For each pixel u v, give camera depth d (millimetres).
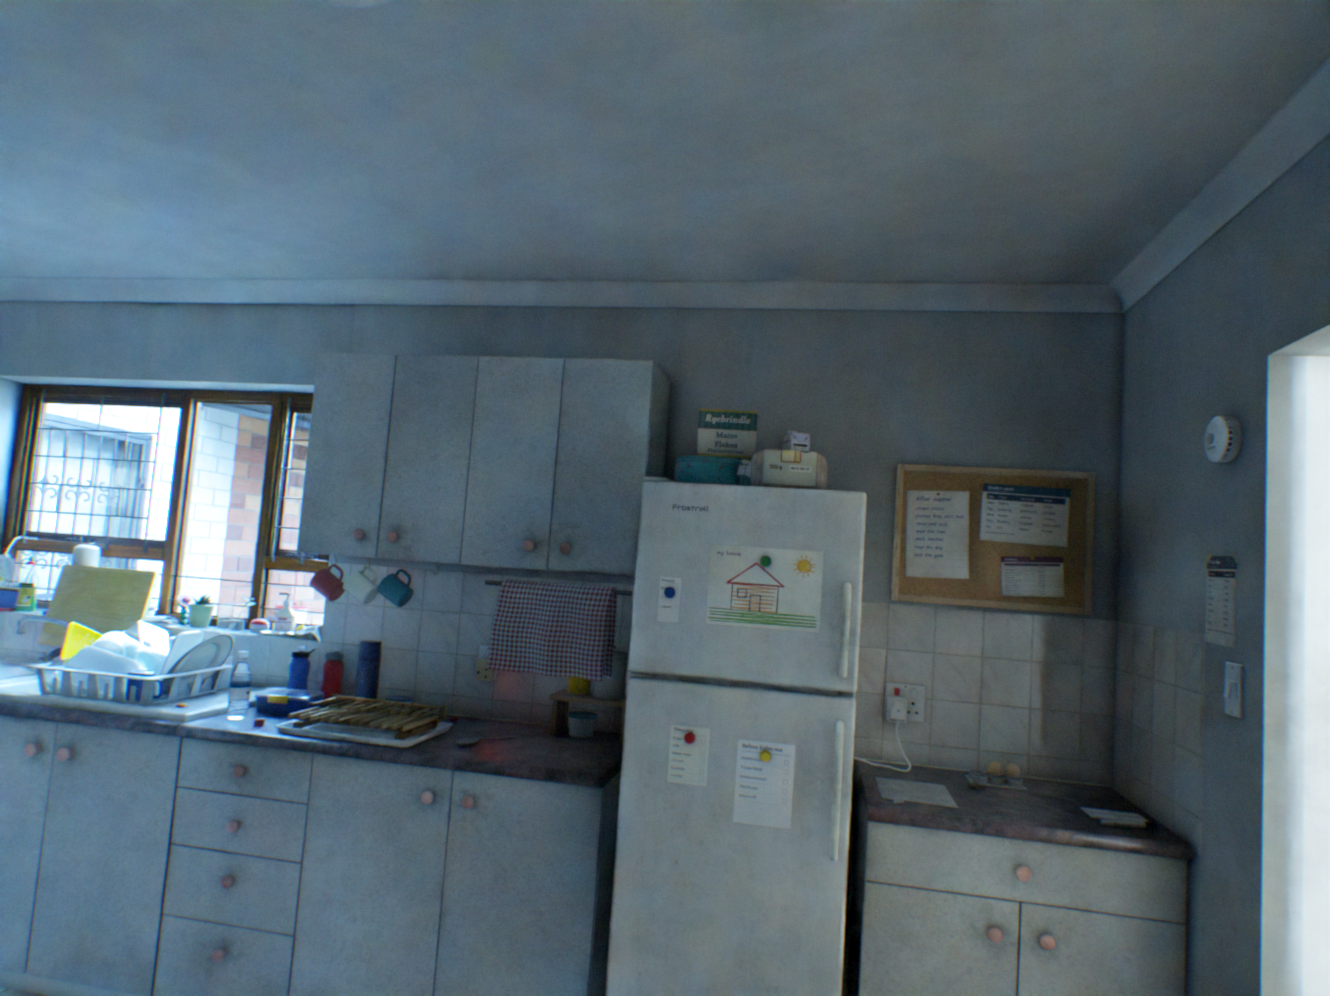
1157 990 2034
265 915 2471
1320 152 1666
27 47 1786
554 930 2314
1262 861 1736
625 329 3041
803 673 2146
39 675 2752
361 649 2981
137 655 2921
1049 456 2737
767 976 2093
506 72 1754
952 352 2824
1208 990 1932
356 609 3129
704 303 2989
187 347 3378
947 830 2134
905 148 1946
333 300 3261
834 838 2047
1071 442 2729
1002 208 2216
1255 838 1766
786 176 2123
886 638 2777
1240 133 1788
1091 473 2694
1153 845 2042
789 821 2117
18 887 2629
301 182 2360
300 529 2848
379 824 2434
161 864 2548
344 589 2905
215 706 2748
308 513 2848
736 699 2170
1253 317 1895
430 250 2820
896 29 1532
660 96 1803
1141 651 2437
